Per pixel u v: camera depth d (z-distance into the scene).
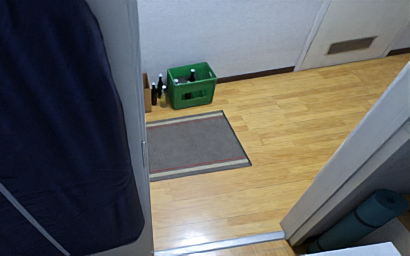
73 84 0.354
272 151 2.000
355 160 1.004
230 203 1.761
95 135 0.442
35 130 0.409
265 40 2.300
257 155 1.990
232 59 2.405
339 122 2.118
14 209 0.559
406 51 2.575
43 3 0.283
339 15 2.190
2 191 0.502
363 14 2.211
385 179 1.056
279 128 2.140
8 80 0.335
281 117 2.215
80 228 0.706
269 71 2.547
